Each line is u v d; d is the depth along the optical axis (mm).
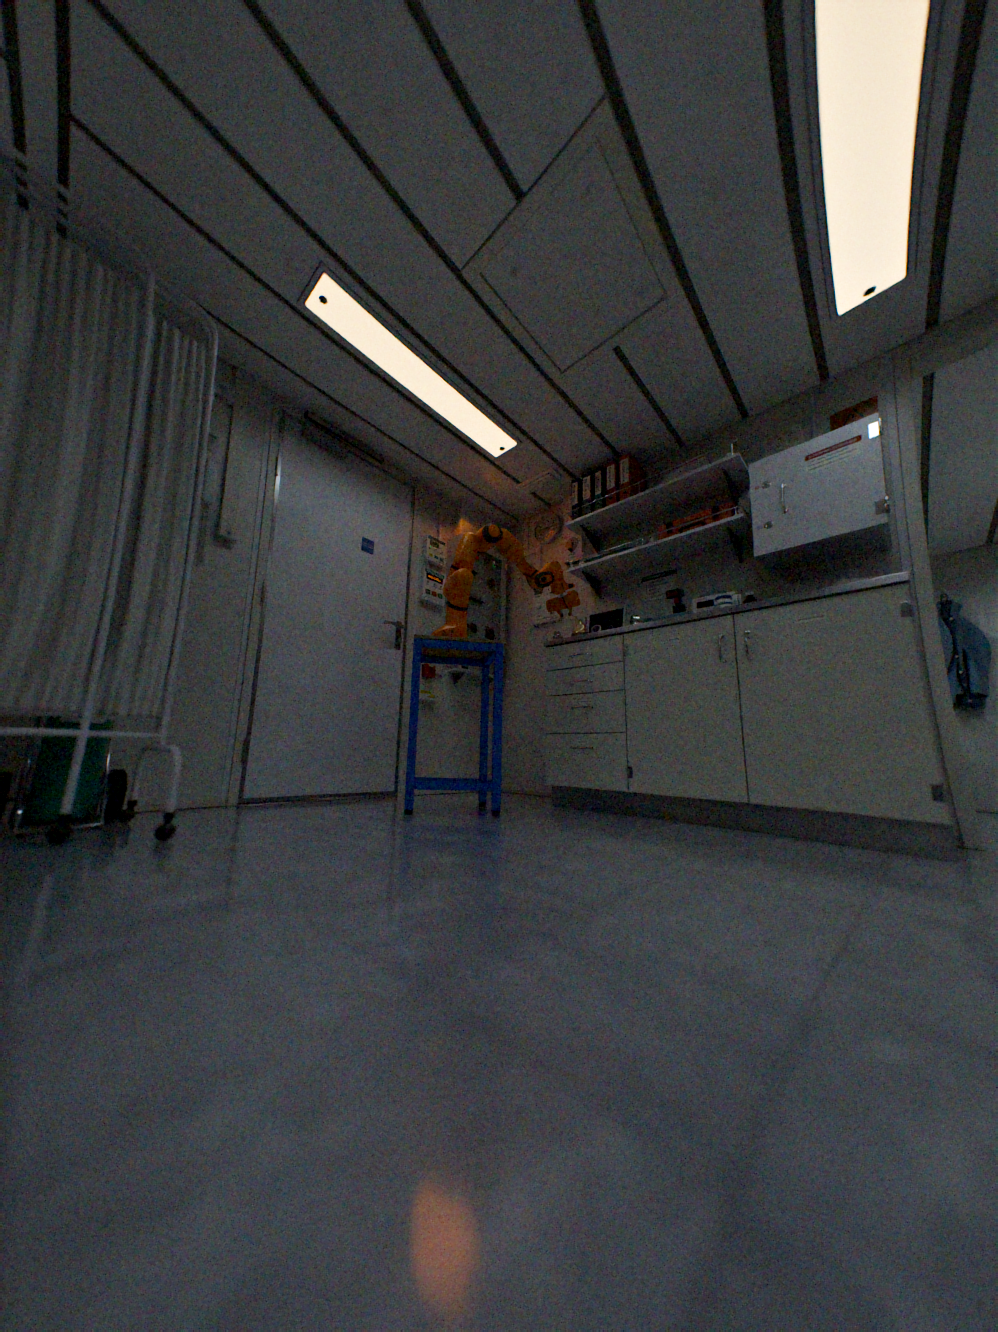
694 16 1281
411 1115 335
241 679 2103
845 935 739
